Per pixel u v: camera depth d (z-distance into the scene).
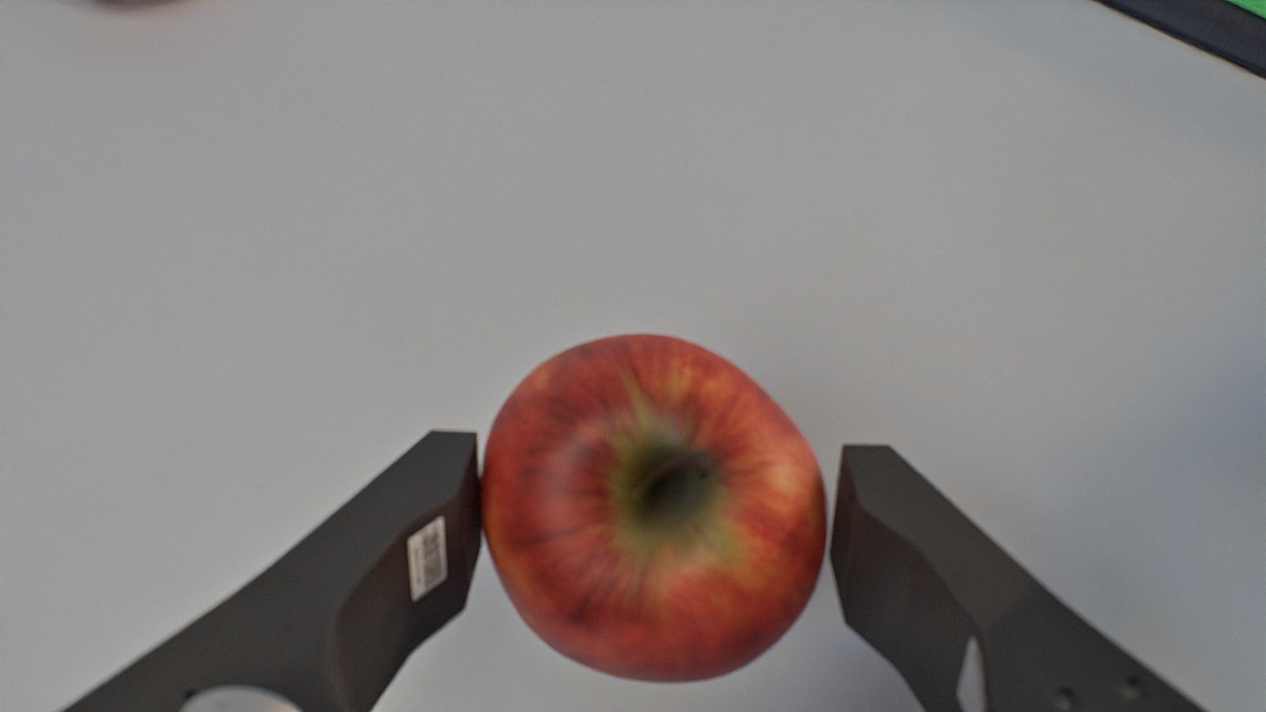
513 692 0.287
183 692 0.129
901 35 0.339
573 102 0.330
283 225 0.318
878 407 0.309
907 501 0.173
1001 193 0.327
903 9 0.341
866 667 0.291
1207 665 0.294
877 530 0.169
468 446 0.186
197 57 0.331
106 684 0.131
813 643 0.292
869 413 0.309
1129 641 0.295
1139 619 0.296
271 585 0.149
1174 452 0.308
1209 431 0.310
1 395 0.303
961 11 0.342
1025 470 0.306
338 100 0.328
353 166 0.323
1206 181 0.329
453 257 0.317
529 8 0.338
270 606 0.145
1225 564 0.301
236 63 0.331
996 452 0.307
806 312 0.316
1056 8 0.343
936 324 0.316
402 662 0.170
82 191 0.319
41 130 0.323
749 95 0.332
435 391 0.307
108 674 0.286
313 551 0.157
